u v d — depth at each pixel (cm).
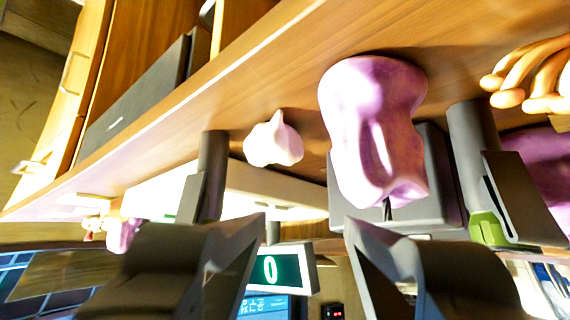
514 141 34.9
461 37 21.9
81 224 152.8
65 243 146.8
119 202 69.3
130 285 7.0
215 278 11.5
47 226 145.1
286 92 28.4
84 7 120.9
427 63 24.4
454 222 29.8
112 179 58.0
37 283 153.6
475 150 27.6
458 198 32.7
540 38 22.6
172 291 6.8
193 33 39.5
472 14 20.1
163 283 7.1
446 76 26.1
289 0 21.2
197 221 31.3
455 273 7.3
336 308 270.0
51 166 77.6
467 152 28.0
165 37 97.8
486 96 29.1
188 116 33.3
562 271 253.0
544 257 43.0
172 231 8.0
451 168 34.0
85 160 54.6
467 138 28.3
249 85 27.4
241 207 48.3
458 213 31.2
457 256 7.6
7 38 156.1
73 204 80.2
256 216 13.3
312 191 55.3
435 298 7.0
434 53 23.3
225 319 10.1
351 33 21.3
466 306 6.8
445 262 7.4
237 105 30.8
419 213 30.0
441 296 7.1
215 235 8.4
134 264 7.5
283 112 32.1
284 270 61.5
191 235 7.9
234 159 43.8
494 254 7.7
